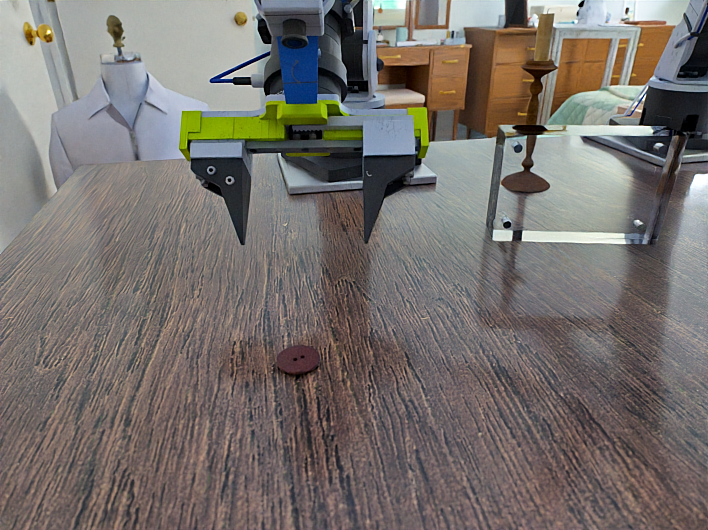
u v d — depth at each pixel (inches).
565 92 140.55
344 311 14.76
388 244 18.75
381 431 10.65
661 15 156.96
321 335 13.71
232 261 17.65
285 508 9.06
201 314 14.69
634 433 10.53
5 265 17.55
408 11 134.45
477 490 9.35
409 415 11.05
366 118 14.70
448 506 9.06
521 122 141.28
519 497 9.21
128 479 9.64
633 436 10.46
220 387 11.91
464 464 9.88
